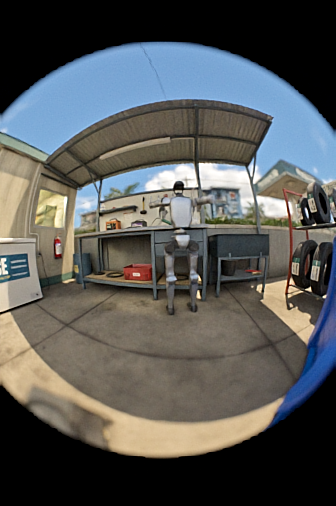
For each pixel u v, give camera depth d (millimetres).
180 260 1958
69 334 604
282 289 1082
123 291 1686
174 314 1062
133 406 183
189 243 1064
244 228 1726
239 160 1510
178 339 703
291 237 905
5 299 428
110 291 1657
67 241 2107
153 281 1402
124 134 1143
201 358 494
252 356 380
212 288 1661
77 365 351
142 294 1590
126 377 363
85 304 1162
